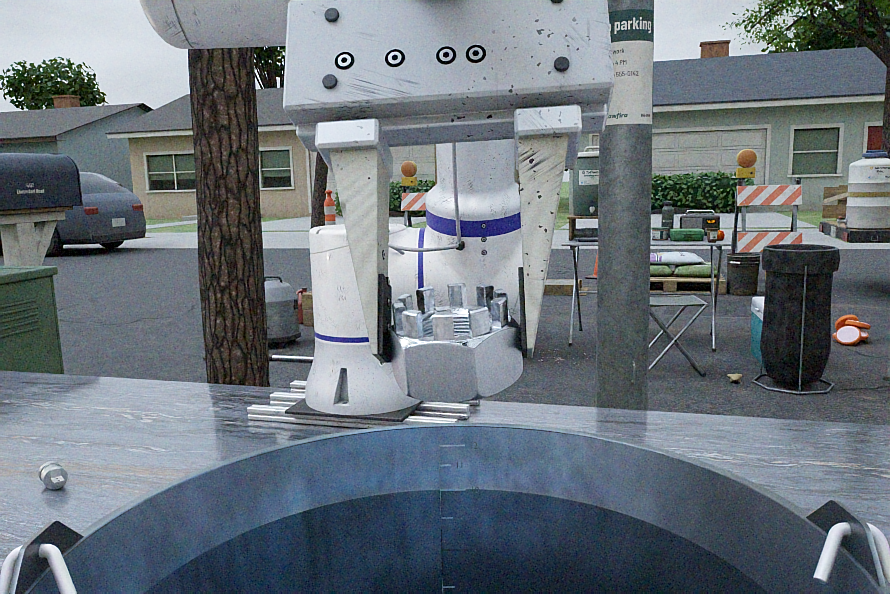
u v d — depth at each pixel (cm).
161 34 47.0
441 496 43.3
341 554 42.0
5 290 220.1
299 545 40.7
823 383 395.3
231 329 204.6
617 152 216.4
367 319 27.9
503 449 43.3
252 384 209.9
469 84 29.0
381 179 30.0
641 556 38.8
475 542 43.2
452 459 43.6
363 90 29.4
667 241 481.7
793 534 31.4
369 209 28.8
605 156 219.4
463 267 109.1
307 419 116.6
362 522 42.5
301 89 29.8
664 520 37.9
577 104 29.6
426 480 43.4
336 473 42.2
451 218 106.5
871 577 26.5
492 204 105.5
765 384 396.4
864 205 624.9
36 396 136.5
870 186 620.1
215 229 200.3
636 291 222.4
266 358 216.6
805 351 375.6
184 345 530.9
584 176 497.9
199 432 114.3
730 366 434.5
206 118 196.3
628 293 222.2
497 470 43.2
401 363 27.1
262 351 213.7
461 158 103.9
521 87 28.7
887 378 396.9
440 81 29.1
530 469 42.7
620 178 217.2
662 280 697.1
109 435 114.1
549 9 29.5
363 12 30.4
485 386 26.4
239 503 38.8
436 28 29.8
